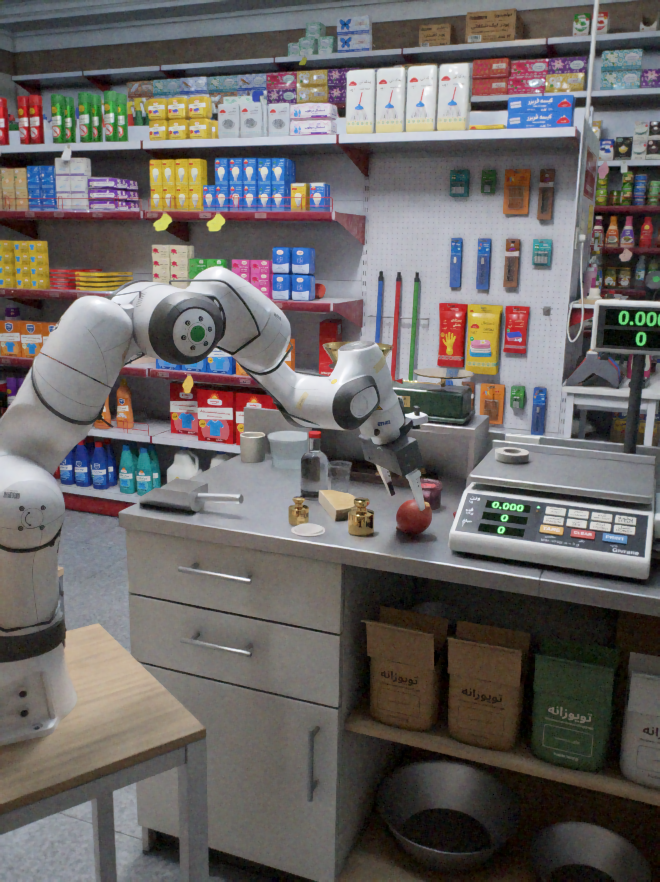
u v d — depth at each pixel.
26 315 4.870
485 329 3.790
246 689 1.777
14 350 4.479
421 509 1.612
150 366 4.237
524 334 3.776
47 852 2.003
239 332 1.269
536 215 3.691
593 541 1.492
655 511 1.555
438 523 1.752
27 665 1.160
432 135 3.401
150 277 4.503
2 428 1.148
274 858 1.845
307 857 1.810
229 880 1.926
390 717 1.720
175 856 1.998
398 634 1.658
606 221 5.881
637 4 5.583
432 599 2.193
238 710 1.797
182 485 1.854
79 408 1.130
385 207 3.937
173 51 6.902
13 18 7.032
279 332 1.309
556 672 1.554
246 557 1.707
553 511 1.563
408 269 3.958
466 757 1.651
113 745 1.139
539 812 2.032
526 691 1.876
